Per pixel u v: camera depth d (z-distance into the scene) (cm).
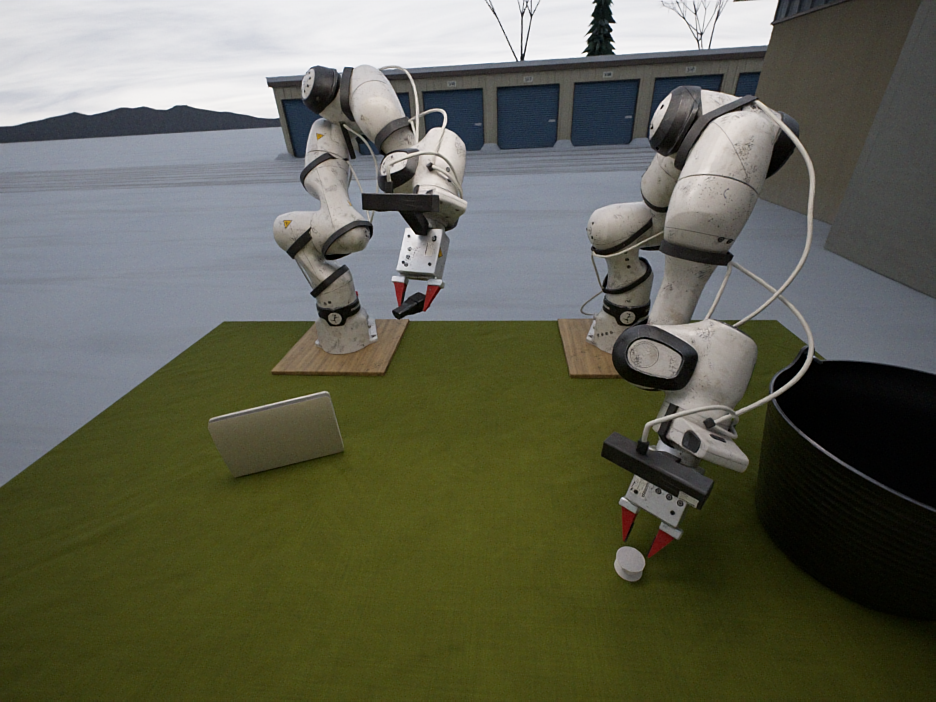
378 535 67.6
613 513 69.2
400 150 76.3
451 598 58.3
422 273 72.1
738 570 59.9
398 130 90.0
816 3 555.6
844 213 421.7
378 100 86.6
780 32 633.0
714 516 67.9
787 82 615.7
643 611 55.7
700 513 68.5
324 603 58.5
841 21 514.7
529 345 119.4
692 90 62.6
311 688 49.9
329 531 68.7
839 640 51.7
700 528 66.1
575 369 105.1
